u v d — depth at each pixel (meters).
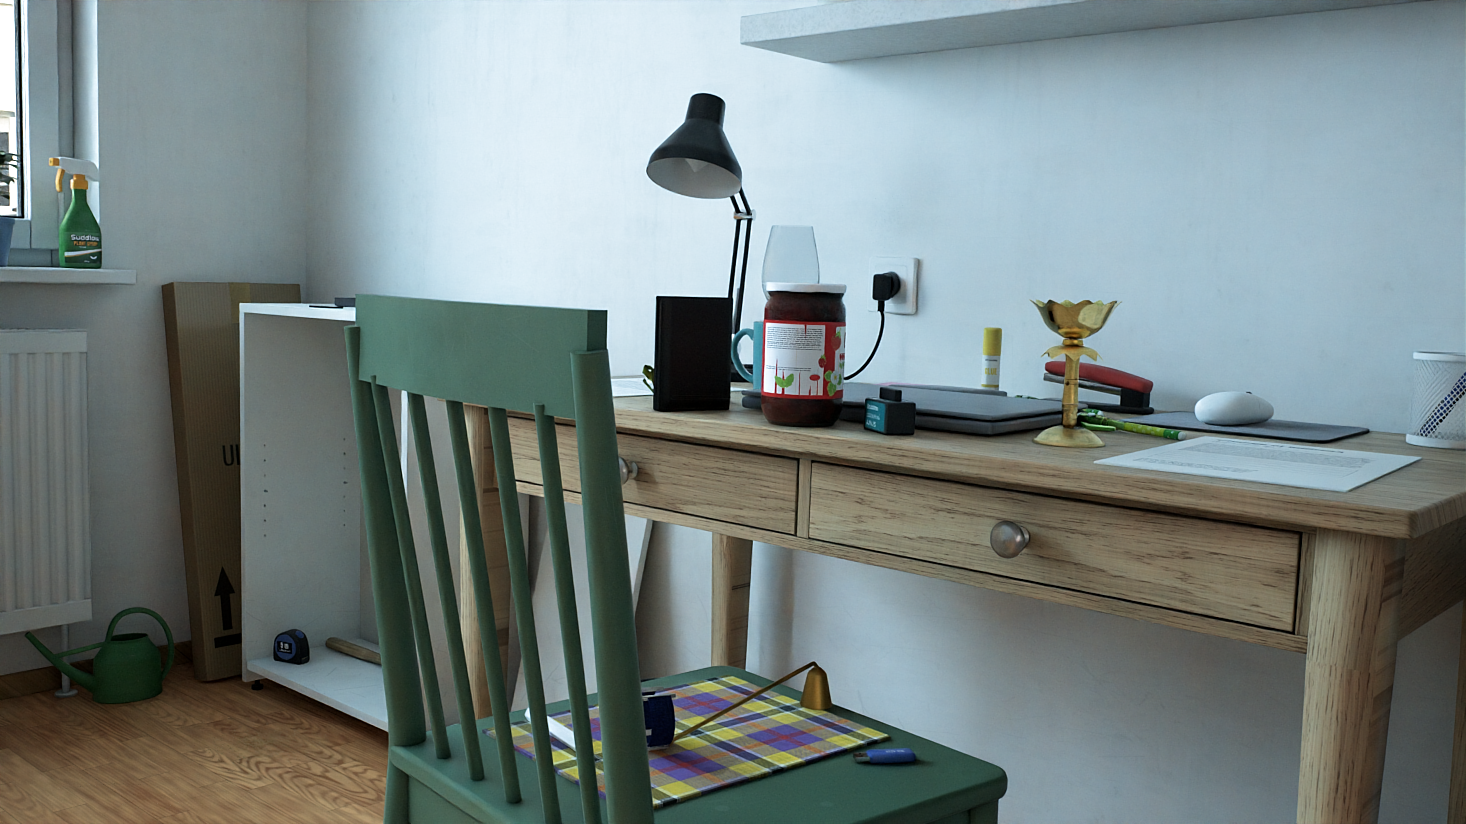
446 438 2.397
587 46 2.419
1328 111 1.562
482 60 2.626
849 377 1.985
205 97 2.892
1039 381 1.838
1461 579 1.246
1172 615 1.126
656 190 2.320
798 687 2.163
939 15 1.683
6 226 2.560
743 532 1.451
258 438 2.751
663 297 1.477
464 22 2.658
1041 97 1.812
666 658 2.367
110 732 2.518
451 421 1.046
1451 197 1.478
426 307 1.043
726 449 1.461
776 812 1.114
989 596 1.911
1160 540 1.127
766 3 2.130
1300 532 1.057
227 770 2.350
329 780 2.321
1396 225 1.518
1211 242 1.665
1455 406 1.487
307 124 3.075
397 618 1.223
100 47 2.717
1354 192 1.547
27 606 2.612
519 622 1.030
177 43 2.835
